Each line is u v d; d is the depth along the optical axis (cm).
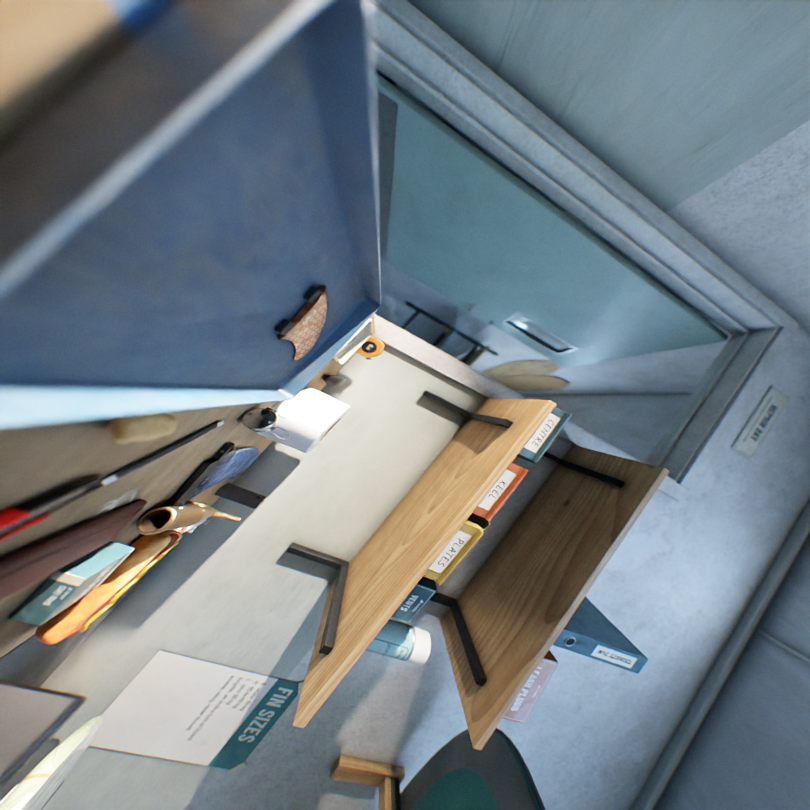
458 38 68.5
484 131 78.7
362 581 51.7
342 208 18.6
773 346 93.5
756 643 90.2
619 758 83.0
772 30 48.6
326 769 64.5
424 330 310.5
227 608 59.6
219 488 51.8
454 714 71.3
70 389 11.9
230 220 12.7
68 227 6.5
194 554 58.1
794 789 70.3
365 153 13.6
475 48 68.8
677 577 87.2
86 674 54.3
